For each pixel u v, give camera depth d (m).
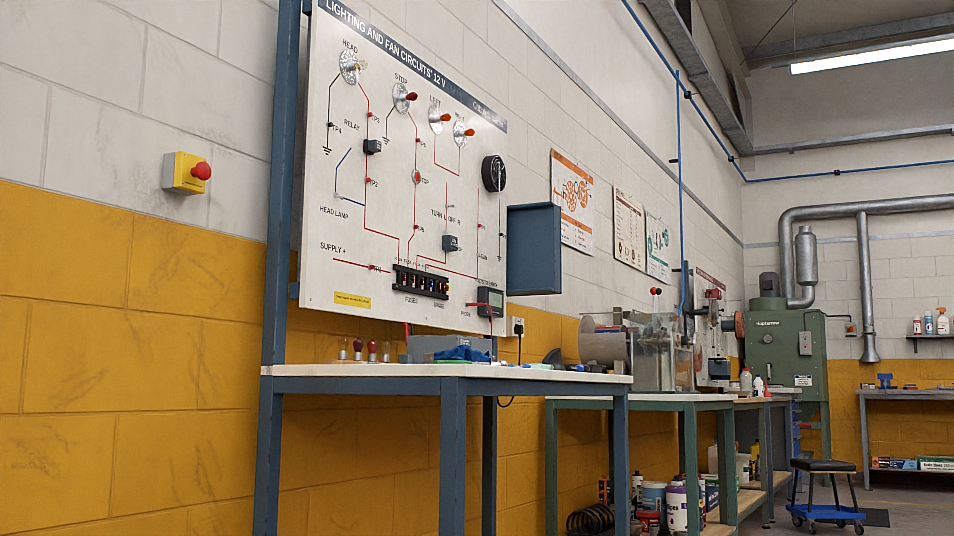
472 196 2.707
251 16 1.978
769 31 7.973
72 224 1.507
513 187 3.341
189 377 1.738
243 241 1.909
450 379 1.648
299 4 2.021
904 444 7.836
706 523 3.883
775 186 8.712
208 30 1.847
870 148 8.337
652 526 3.474
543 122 3.687
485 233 2.780
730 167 8.334
